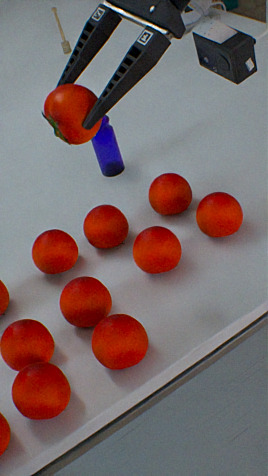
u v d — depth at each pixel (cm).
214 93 92.6
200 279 60.9
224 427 104.1
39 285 65.0
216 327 55.5
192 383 113.0
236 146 79.3
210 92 93.2
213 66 58.3
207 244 64.9
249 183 72.2
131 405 52.3
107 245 65.7
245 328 60.2
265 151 77.0
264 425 102.8
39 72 114.9
